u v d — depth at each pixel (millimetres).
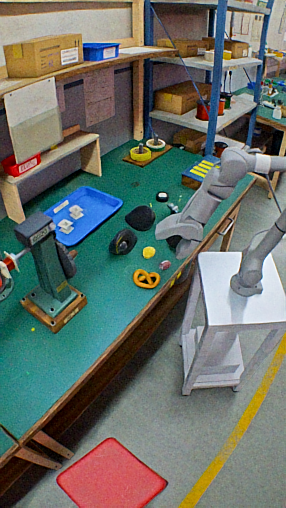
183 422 1346
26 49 732
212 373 1363
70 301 880
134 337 1550
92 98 1329
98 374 1406
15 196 1073
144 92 1584
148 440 1284
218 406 1396
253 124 2073
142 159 1504
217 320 952
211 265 1113
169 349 1635
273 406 1365
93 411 1388
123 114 1573
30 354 812
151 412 1388
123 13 1145
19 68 800
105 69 1287
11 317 896
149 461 1205
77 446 1252
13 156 1079
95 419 1358
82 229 1169
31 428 661
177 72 1771
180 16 1470
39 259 773
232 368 1330
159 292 969
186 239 863
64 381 761
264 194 2656
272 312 965
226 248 1798
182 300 1861
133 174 1445
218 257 1141
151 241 1127
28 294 910
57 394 734
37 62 760
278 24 2954
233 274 1070
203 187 783
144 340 1538
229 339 1394
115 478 798
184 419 1357
